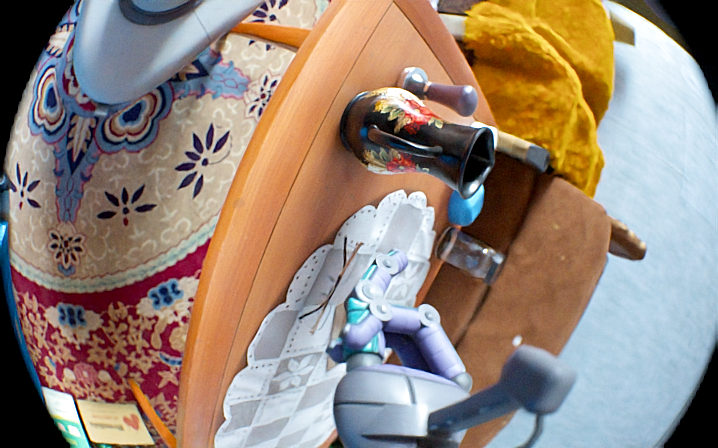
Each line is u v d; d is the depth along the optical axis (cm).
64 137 35.2
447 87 34.3
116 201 54.4
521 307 90.1
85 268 50.6
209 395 34.4
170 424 89.8
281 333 41.3
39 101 22.6
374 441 8.2
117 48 24.3
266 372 41.7
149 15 25.0
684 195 91.0
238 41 61.5
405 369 10.6
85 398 50.5
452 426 7.6
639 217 114.6
